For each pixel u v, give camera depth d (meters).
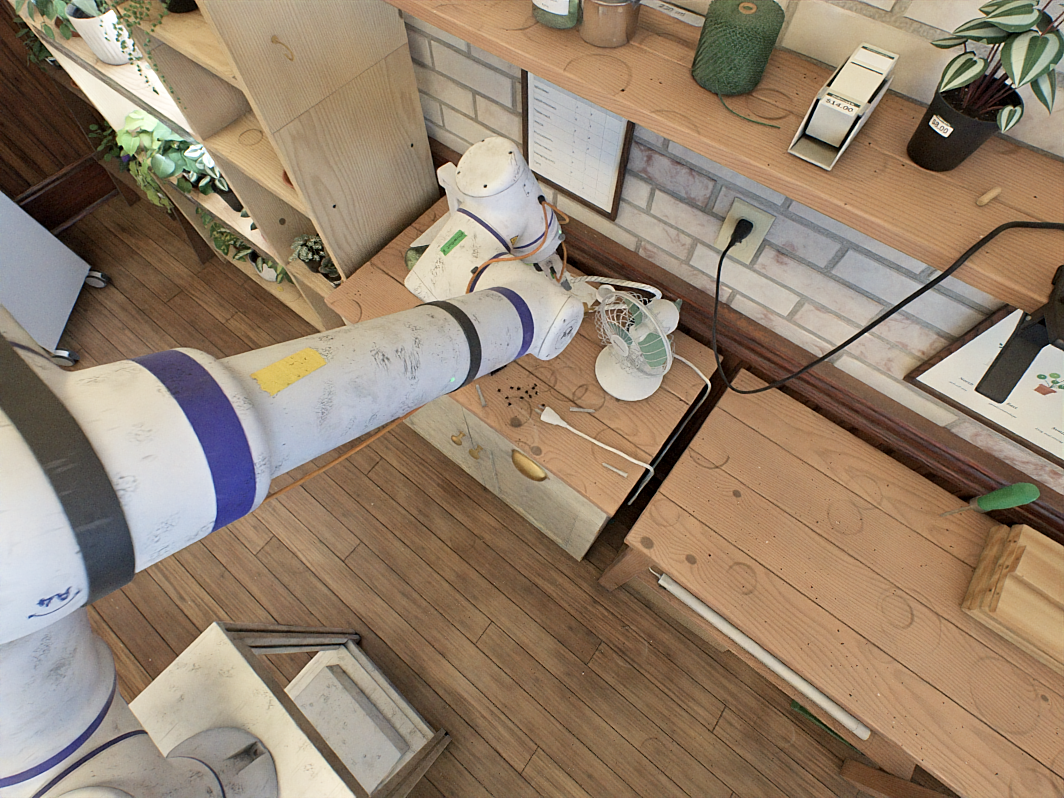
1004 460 0.871
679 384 1.055
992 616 0.828
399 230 1.274
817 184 0.534
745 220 0.839
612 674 1.539
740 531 0.923
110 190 2.411
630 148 0.887
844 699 0.808
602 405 1.036
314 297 1.697
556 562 1.682
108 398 0.288
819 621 0.858
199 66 1.057
